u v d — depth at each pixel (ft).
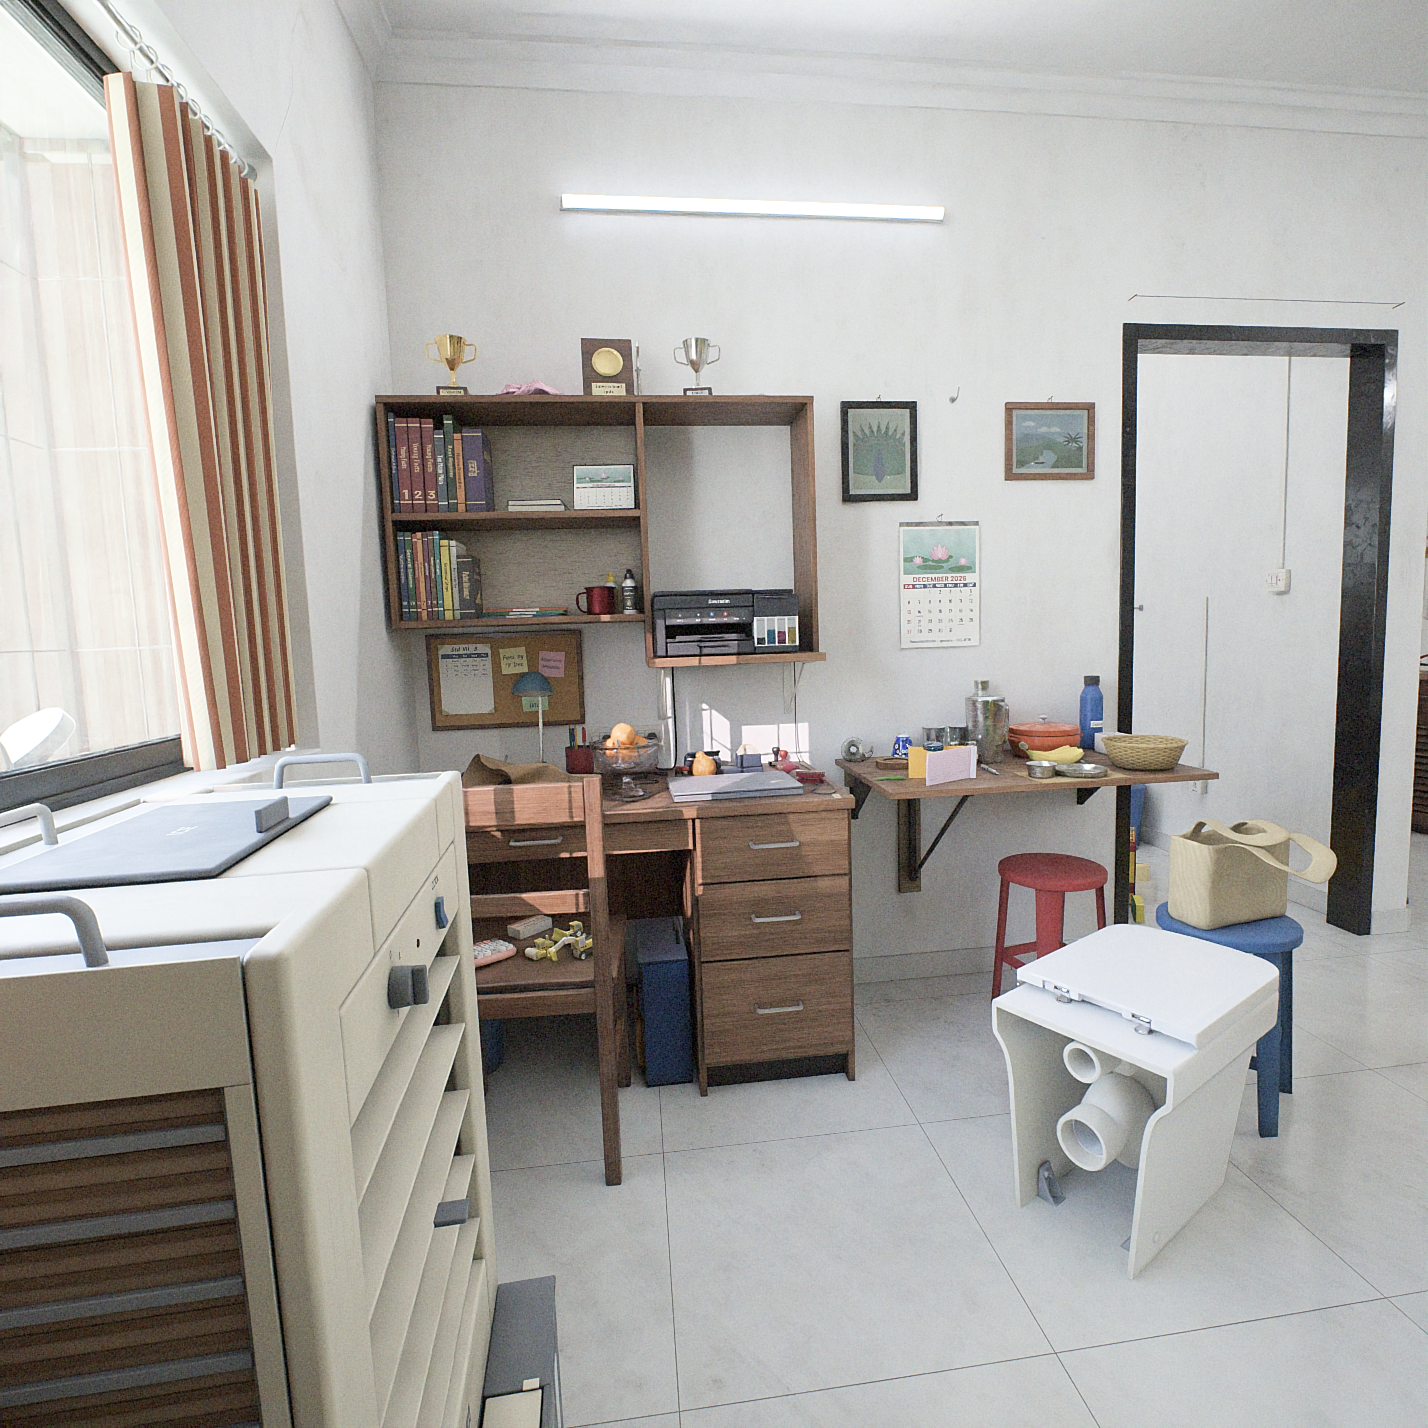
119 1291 1.355
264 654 4.636
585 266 7.402
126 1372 1.358
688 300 7.548
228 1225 1.374
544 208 7.308
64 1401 1.355
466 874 3.145
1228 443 11.129
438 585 6.817
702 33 6.962
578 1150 5.807
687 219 7.476
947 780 6.753
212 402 4.118
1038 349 8.022
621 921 6.430
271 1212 1.366
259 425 4.643
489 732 7.703
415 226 7.184
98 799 3.679
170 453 3.855
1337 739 9.311
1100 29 7.048
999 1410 3.752
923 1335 4.175
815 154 7.565
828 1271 4.623
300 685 5.212
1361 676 8.961
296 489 5.094
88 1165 1.323
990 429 8.040
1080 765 7.060
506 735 7.727
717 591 6.592
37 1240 1.310
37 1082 1.275
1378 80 7.803
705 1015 6.307
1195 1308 4.269
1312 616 9.881
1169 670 12.602
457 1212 2.356
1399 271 8.440
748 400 6.923
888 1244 4.811
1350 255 8.351
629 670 7.816
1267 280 8.260
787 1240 4.873
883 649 8.120
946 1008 7.789
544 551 7.580
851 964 6.484
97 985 1.278
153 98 3.813
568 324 7.433
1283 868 5.380
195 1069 1.317
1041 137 7.820
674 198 7.337
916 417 7.877
